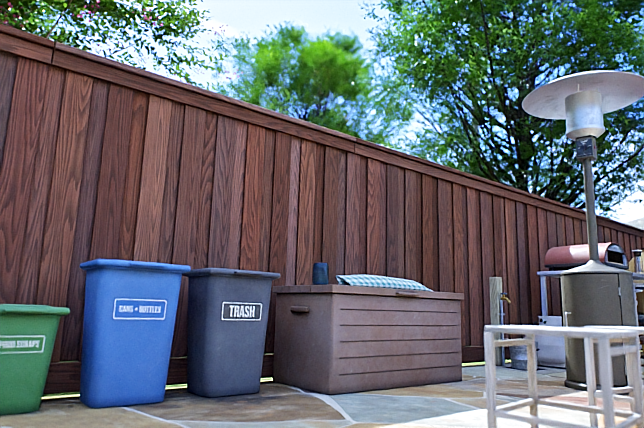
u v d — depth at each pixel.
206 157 3.222
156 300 2.376
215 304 2.573
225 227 3.228
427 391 2.930
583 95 3.518
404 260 4.297
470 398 2.734
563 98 3.832
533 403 1.887
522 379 3.603
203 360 2.551
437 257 4.587
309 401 2.507
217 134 3.278
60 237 2.609
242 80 23.248
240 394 2.621
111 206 2.792
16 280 2.459
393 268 4.173
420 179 4.571
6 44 2.547
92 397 2.194
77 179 2.697
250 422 2.024
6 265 2.441
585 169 3.511
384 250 4.156
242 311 2.664
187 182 3.099
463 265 4.824
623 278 3.182
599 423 2.194
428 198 4.585
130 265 2.299
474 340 4.754
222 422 2.010
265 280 2.770
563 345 4.466
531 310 5.493
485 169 11.890
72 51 2.725
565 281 3.366
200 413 2.152
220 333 2.575
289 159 3.623
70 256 2.628
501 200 5.407
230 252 3.246
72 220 2.656
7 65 2.570
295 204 3.631
